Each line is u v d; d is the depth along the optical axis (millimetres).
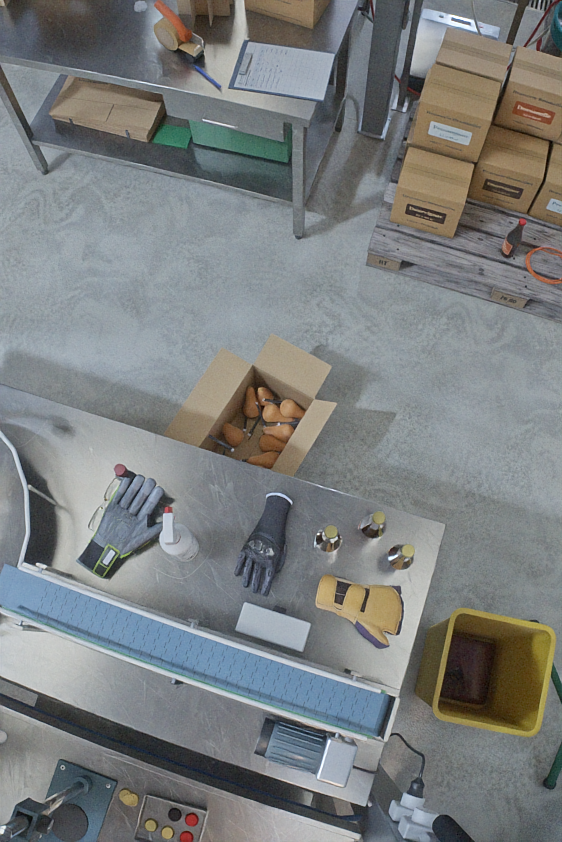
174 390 2790
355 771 1586
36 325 2884
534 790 2314
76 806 1543
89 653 1675
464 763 2350
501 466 2685
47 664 1666
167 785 1578
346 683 1530
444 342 2847
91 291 2930
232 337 2859
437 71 2502
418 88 3216
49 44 2352
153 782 1580
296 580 1730
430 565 1738
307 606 1710
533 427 2733
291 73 2285
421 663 2436
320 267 2956
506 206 2863
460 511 2633
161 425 2746
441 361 2821
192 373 2812
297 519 1777
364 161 3126
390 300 2906
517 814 2289
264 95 2259
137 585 1727
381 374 2805
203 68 2300
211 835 1541
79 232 3022
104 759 1596
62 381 2806
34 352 2846
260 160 2832
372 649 1676
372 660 1668
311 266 2958
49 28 2378
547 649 1995
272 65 2297
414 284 2929
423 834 1231
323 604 1668
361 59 3323
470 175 2642
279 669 1541
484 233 3007
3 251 2998
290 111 2237
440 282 2907
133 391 2790
